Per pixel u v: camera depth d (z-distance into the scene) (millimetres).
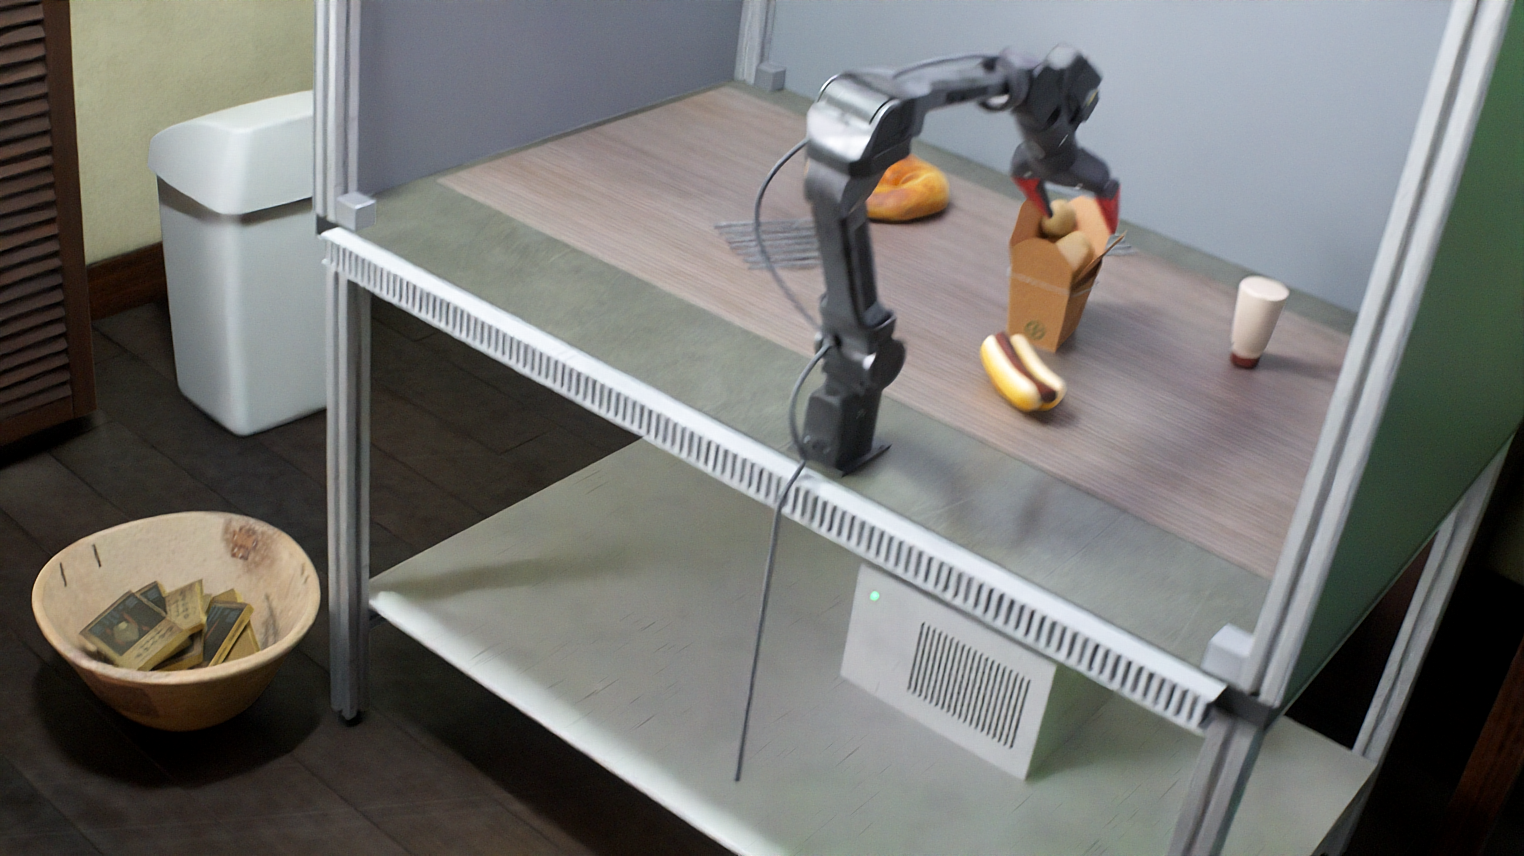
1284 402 2174
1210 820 1743
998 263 2431
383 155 2388
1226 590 1800
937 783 2464
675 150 2651
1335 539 1536
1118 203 2072
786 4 2890
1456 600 3188
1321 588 1562
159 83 3669
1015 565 1797
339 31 2178
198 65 3729
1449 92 1344
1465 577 3159
